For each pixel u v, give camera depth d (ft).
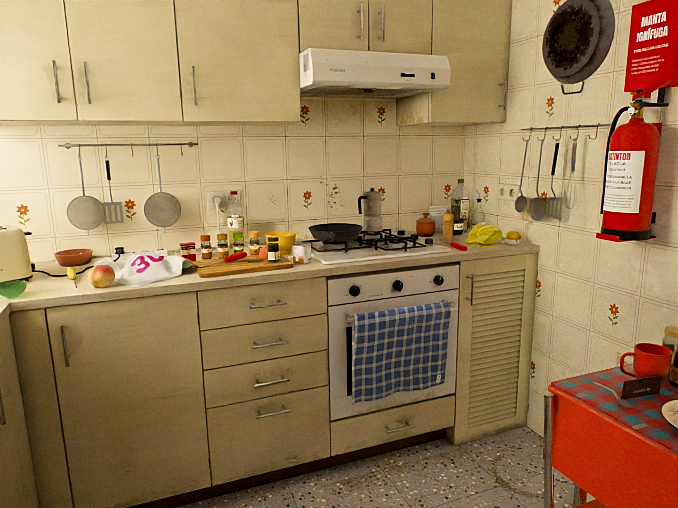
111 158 6.819
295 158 7.755
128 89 5.781
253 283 5.840
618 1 5.818
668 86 5.352
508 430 7.817
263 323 5.999
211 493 6.412
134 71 5.769
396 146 8.346
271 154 7.608
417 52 7.009
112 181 6.877
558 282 7.065
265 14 6.177
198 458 6.017
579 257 6.680
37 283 5.654
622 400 3.796
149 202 7.101
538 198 7.074
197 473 6.048
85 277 5.889
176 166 7.143
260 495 6.460
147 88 5.851
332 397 6.548
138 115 5.870
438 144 8.630
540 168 7.191
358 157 8.135
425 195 8.724
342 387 6.575
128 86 5.776
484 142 8.309
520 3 7.269
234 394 6.032
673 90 5.316
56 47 5.451
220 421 6.031
